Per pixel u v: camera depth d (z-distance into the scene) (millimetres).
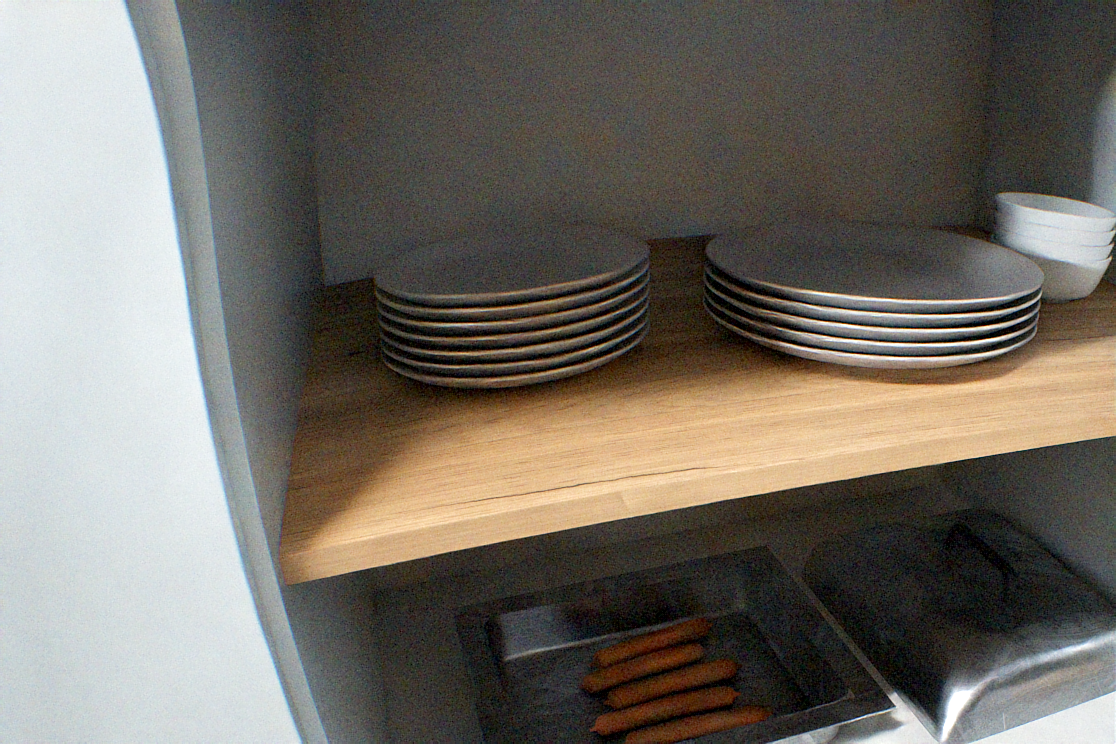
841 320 623
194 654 371
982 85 1083
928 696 921
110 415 301
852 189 1087
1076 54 926
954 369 684
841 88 1008
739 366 660
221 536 355
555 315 561
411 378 621
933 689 917
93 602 331
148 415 311
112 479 313
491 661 874
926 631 964
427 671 941
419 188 851
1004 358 716
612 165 941
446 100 814
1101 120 925
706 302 707
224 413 347
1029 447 613
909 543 1103
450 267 645
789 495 1279
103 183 260
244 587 372
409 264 630
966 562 1075
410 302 590
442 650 974
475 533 463
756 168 1019
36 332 271
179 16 260
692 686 944
